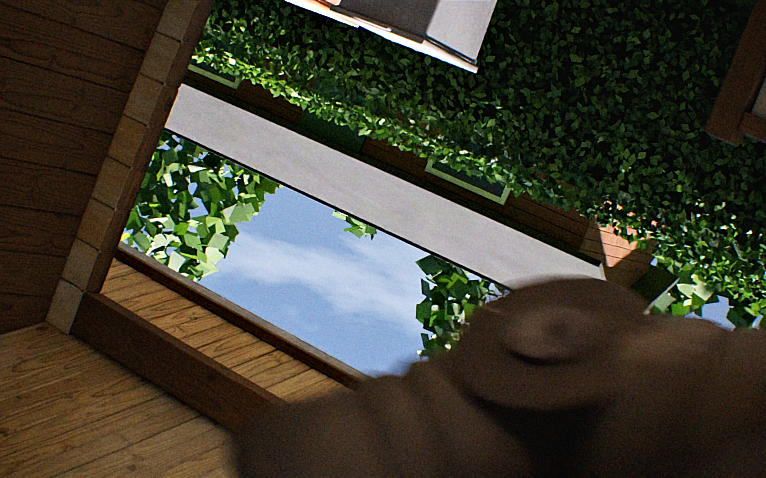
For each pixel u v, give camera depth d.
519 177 7.033
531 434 0.079
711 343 0.079
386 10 5.347
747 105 2.504
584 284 0.087
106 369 3.156
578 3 6.967
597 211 6.793
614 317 0.083
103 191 3.244
